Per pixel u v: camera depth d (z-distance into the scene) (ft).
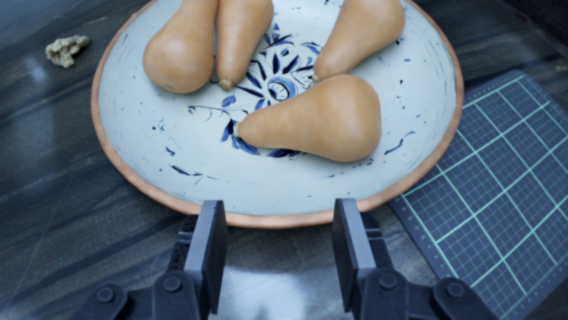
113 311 0.244
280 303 0.789
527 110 1.098
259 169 0.926
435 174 0.962
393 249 0.854
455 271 0.802
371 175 0.829
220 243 0.376
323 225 0.897
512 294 0.749
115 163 0.742
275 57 1.183
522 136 1.032
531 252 0.807
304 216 0.663
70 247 0.859
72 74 1.255
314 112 0.788
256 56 1.190
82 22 1.472
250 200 0.801
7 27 1.543
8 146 1.064
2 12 1.650
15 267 0.814
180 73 0.929
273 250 0.863
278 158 0.955
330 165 0.916
